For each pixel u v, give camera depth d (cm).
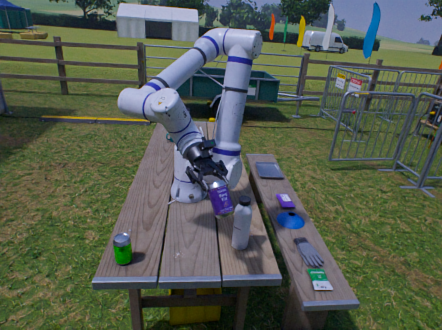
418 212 301.3
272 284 111.2
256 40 126.2
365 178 367.0
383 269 221.4
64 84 634.2
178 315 164.6
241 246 122.3
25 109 525.3
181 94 518.7
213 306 166.1
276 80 522.1
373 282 208.6
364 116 669.7
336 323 175.9
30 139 400.7
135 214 140.5
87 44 601.0
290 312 162.1
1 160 335.6
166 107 90.6
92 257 210.6
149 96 96.0
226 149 136.1
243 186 173.9
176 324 167.9
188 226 135.3
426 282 212.1
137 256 115.2
